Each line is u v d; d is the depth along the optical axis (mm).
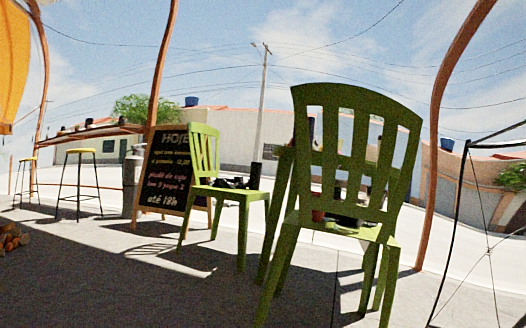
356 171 666
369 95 541
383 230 714
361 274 1761
